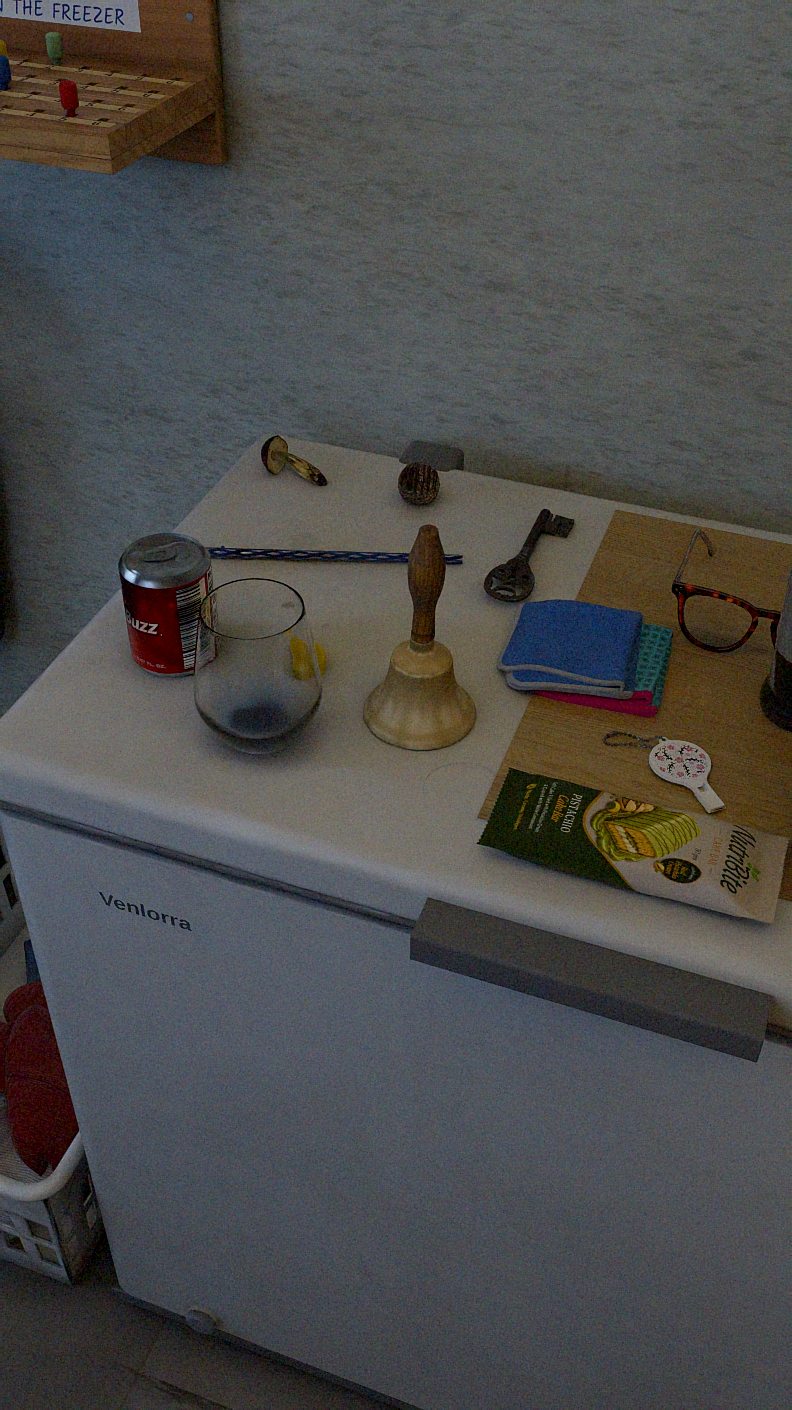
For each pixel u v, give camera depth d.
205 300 1.329
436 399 1.306
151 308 1.357
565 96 1.090
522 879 0.841
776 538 1.152
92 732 0.943
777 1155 0.891
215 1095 1.106
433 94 1.126
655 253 1.143
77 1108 1.213
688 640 1.035
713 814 0.887
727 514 1.272
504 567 1.092
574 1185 1.000
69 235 1.338
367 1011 0.955
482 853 0.858
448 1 1.077
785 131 1.048
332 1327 1.307
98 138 1.034
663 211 1.119
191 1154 1.186
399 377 1.305
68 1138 1.510
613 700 0.965
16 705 0.967
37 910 1.026
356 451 1.259
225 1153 1.163
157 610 0.947
